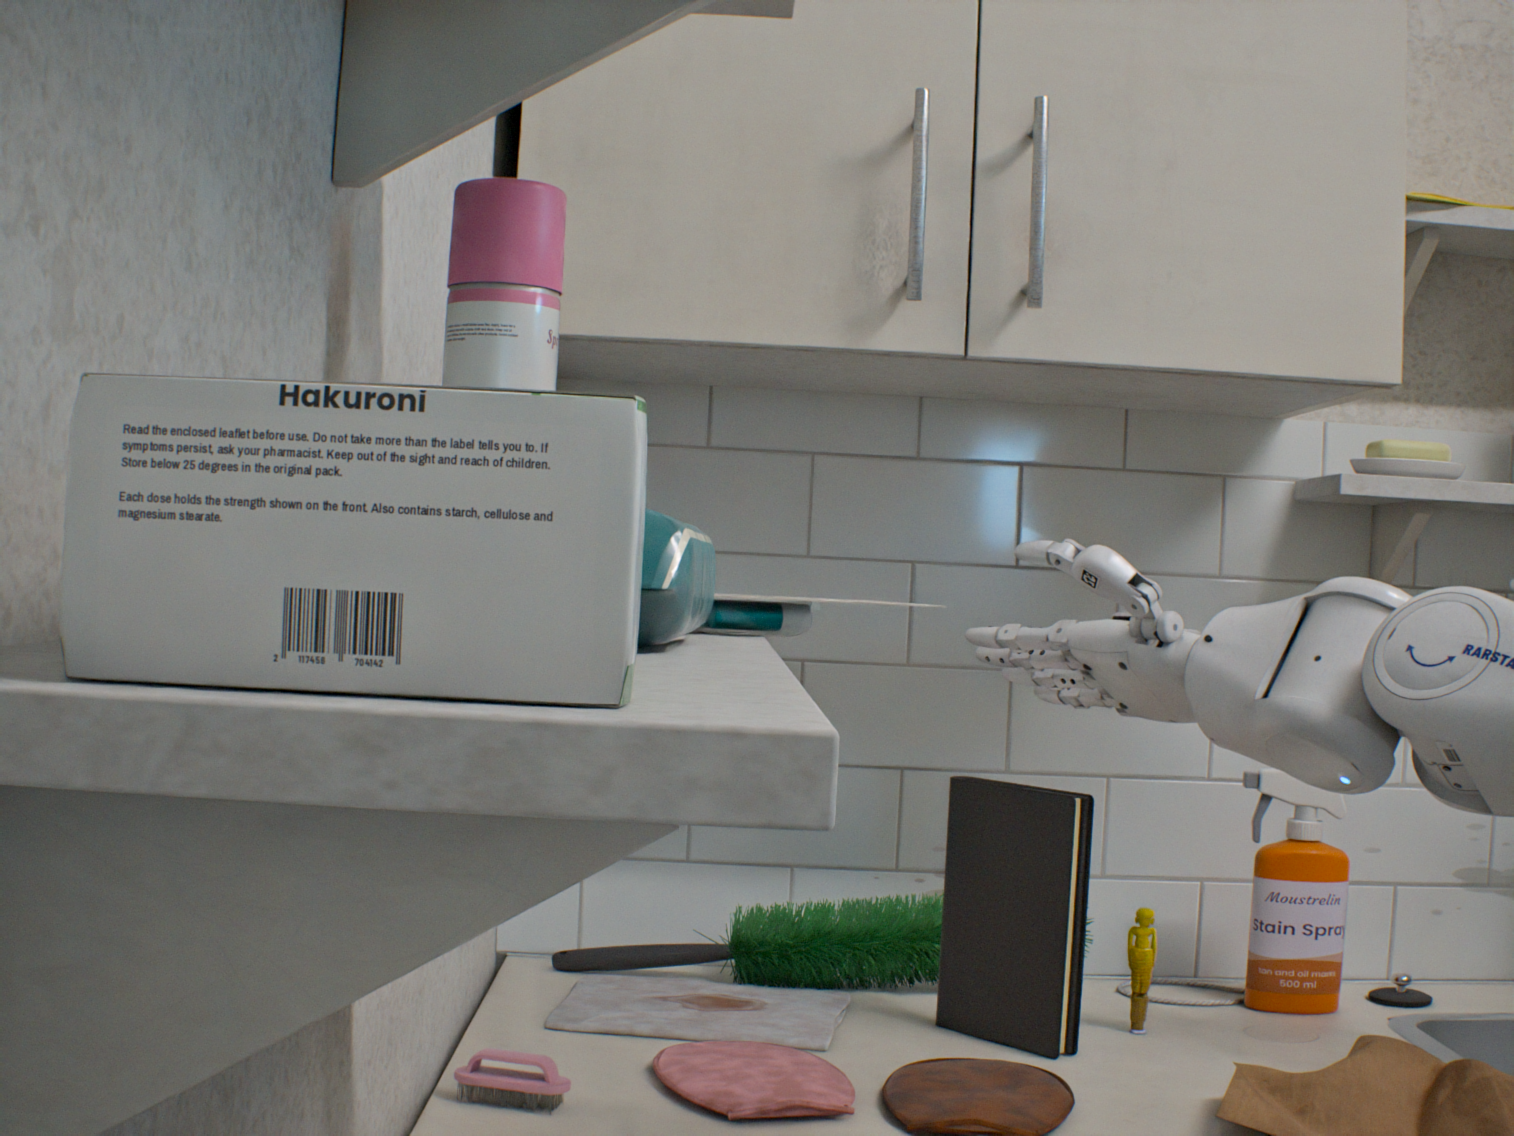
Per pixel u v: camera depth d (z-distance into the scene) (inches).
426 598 14.91
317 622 14.85
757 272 57.31
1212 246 57.77
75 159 20.61
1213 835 70.66
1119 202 57.67
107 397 14.75
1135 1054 58.62
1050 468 70.41
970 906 60.65
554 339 35.27
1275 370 57.85
